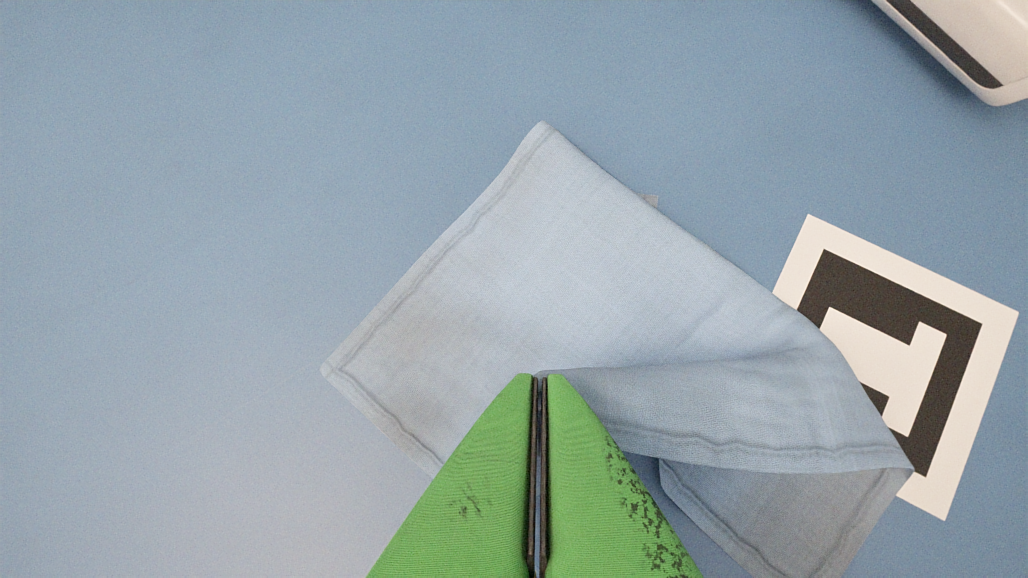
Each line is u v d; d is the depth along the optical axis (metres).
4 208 0.286
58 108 0.299
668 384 0.195
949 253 0.259
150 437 0.255
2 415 0.260
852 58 0.286
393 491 0.245
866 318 0.254
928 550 0.230
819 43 0.289
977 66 0.242
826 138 0.276
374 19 0.303
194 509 0.246
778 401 0.204
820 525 0.233
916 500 0.235
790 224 0.266
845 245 0.262
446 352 0.257
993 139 0.272
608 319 0.250
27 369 0.265
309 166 0.284
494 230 0.269
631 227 0.254
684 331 0.252
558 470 0.141
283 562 0.240
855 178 0.270
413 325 0.261
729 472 0.239
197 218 0.280
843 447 0.204
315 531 0.242
